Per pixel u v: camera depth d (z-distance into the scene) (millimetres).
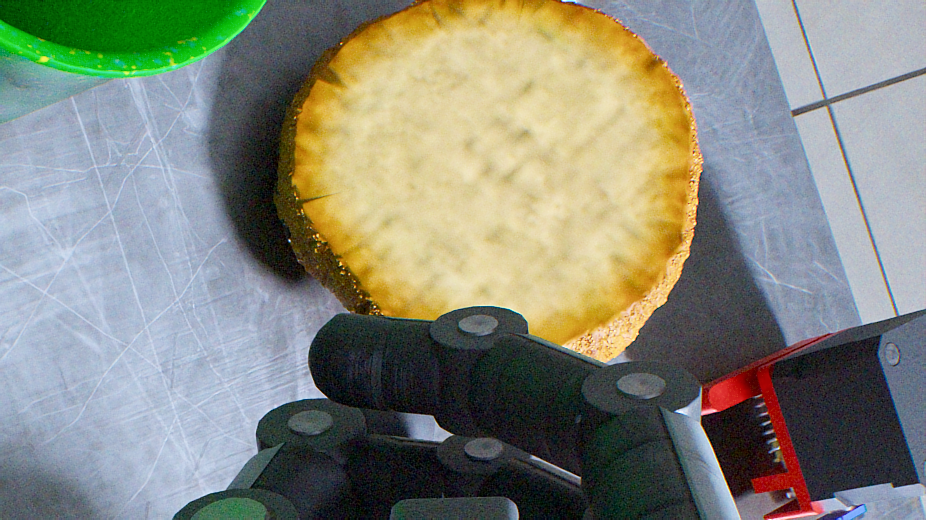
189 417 391
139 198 392
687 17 495
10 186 375
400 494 291
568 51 403
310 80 401
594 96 400
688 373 254
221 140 405
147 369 387
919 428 434
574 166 395
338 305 417
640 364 259
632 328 388
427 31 405
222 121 406
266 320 405
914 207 1989
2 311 370
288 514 274
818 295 509
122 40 315
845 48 1961
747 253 496
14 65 274
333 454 293
